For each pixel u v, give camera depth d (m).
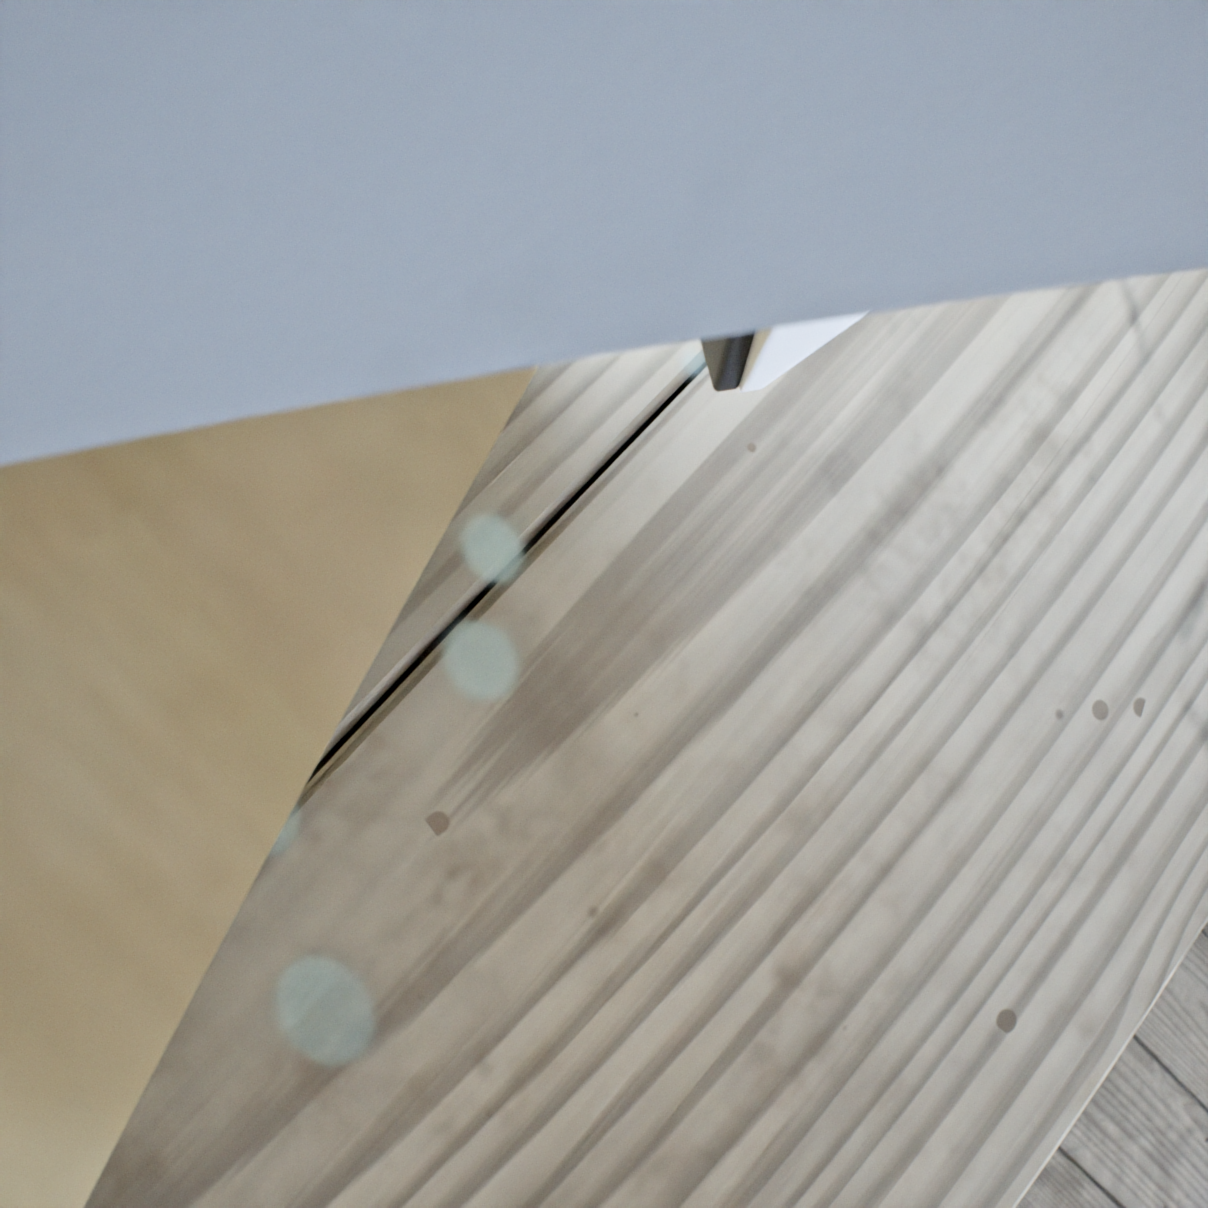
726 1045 0.197
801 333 0.099
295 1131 0.177
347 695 0.075
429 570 0.196
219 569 0.075
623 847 0.197
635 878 0.197
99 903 0.070
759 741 0.206
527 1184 0.185
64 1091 0.068
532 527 0.202
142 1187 0.170
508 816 0.193
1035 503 0.228
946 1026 0.207
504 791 0.194
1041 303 0.236
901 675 0.215
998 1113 0.207
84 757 0.071
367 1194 0.179
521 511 0.202
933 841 0.212
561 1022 0.190
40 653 0.071
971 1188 0.204
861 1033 0.203
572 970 0.192
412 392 0.079
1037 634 0.224
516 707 0.196
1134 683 0.228
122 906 0.070
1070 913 0.217
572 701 0.199
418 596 0.195
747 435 0.214
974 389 0.228
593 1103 0.190
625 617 0.203
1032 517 0.227
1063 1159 1.171
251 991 0.179
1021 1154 0.207
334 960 0.183
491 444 0.080
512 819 0.193
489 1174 0.184
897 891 0.209
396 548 0.078
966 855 0.213
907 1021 0.206
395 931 0.186
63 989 0.068
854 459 0.219
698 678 0.205
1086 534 0.230
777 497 0.214
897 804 0.211
